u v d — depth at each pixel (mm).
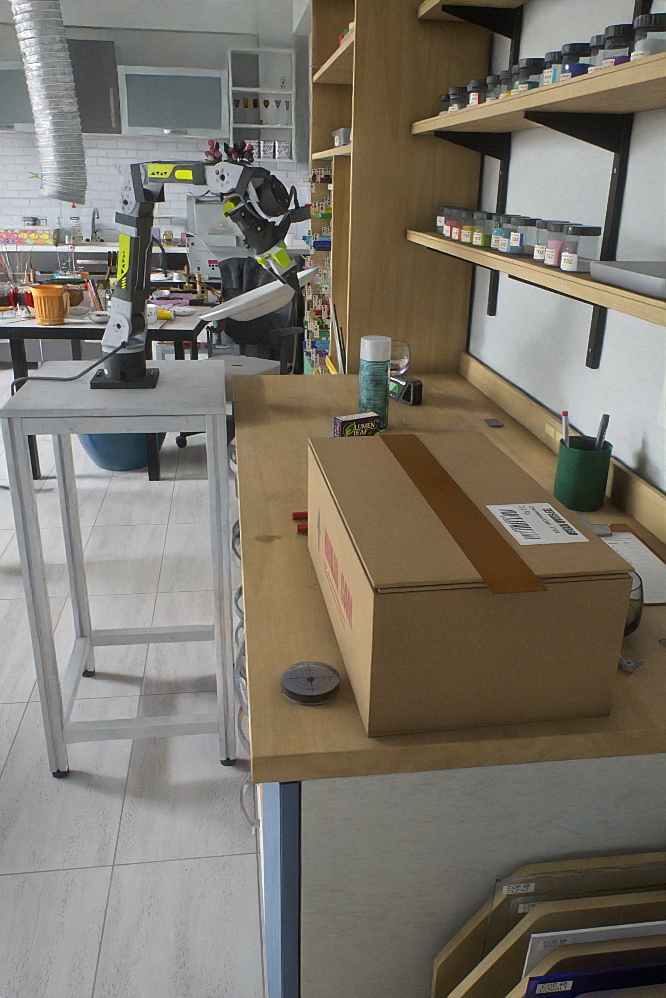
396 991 851
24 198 6064
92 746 2082
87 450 3974
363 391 1616
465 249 1523
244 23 5746
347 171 2271
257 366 4227
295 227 6228
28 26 3773
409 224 2006
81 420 1649
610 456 1250
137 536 3299
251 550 1109
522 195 1736
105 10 5606
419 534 779
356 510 833
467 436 1084
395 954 829
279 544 1129
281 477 1382
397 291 2065
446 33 1858
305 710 777
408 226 2008
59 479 2131
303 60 5812
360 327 2087
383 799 750
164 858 1746
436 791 755
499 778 759
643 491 1212
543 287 1346
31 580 1771
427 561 724
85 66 5526
